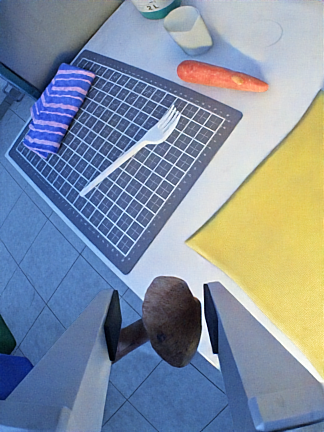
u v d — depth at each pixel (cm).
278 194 46.8
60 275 179.8
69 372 9.0
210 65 54.0
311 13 52.3
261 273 44.8
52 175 68.0
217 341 12.6
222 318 11.8
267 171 48.4
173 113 56.7
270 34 54.9
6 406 6.7
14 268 198.0
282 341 40.9
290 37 52.9
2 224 215.0
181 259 50.8
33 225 200.1
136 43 69.4
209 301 13.8
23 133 77.5
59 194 65.5
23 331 181.4
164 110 59.9
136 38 70.0
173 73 61.9
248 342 10.0
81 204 62.2
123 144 61.7
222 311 12.4
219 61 58.1
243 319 11.6
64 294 175.1
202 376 131.9
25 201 209.7
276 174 47.7
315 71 49.1
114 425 141.2
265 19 56.3
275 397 6.7
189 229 51.6
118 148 62.0
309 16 52.3
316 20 51.4
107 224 58.2
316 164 45.3
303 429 5.1
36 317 179.7
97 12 75.8
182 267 50.3
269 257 44.9
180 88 59.8
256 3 58.4
